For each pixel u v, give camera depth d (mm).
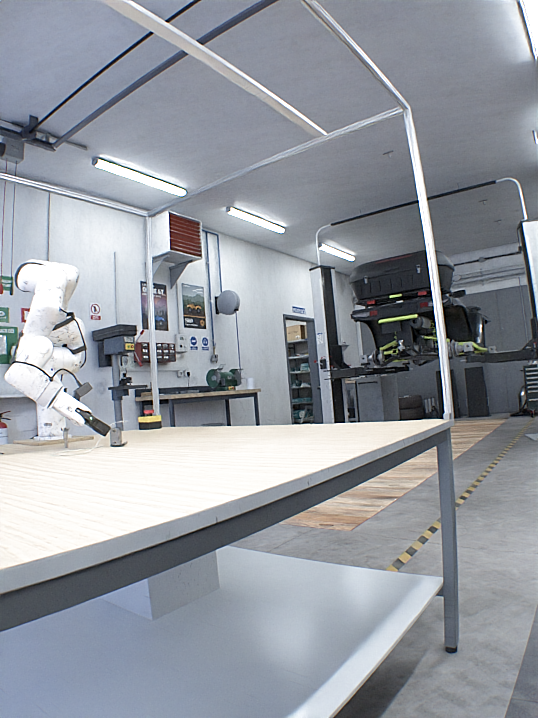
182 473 749
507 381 8366
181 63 3098
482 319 6021
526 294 8189
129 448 1188
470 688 1019
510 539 2049
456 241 8124
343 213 6471
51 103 3344
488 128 4214
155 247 5470
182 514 481
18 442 1464
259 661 924
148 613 1150
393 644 942
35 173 4439
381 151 4683
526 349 4882
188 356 6105
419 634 1338
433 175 5316
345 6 2632
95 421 1235
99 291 5097
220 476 700
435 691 1033
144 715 740
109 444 1327
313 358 8772
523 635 1218
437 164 5021
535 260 4984
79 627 1098
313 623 1084
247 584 1368
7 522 459
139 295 5558
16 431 4134
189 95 3503
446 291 4977
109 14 2521
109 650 983
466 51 3070
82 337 1567
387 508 2910
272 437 1232
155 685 841
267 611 1172
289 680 843
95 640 1031
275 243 7644
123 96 3173
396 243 8079
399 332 5173
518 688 976
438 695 1015
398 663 1192
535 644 1156
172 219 5425
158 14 2584
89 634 1061
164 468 814
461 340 5414
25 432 4207
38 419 1483
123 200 5402
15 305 4271
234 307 6418
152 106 3595
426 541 2203
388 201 6101
